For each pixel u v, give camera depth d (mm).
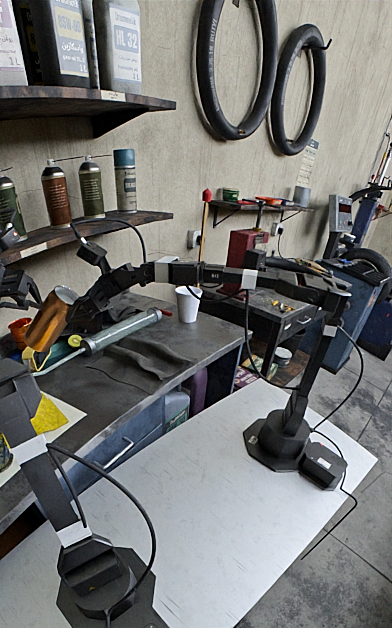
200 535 674
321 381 2085
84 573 489
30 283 357
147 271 393
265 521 692
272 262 1216
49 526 673
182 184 641
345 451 786
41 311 472
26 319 686
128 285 428
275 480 734
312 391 2024
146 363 708
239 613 619
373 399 2064
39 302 431
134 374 710
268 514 699
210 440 771
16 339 696
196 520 687
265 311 987
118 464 814
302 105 473
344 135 702
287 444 695
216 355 774
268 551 667
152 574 632
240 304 1019
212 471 735
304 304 1052
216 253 1072
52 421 627
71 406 663
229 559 657
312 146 704
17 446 347
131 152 385
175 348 762
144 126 384
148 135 416
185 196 697
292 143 650
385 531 1617
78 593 516
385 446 1869
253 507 704
